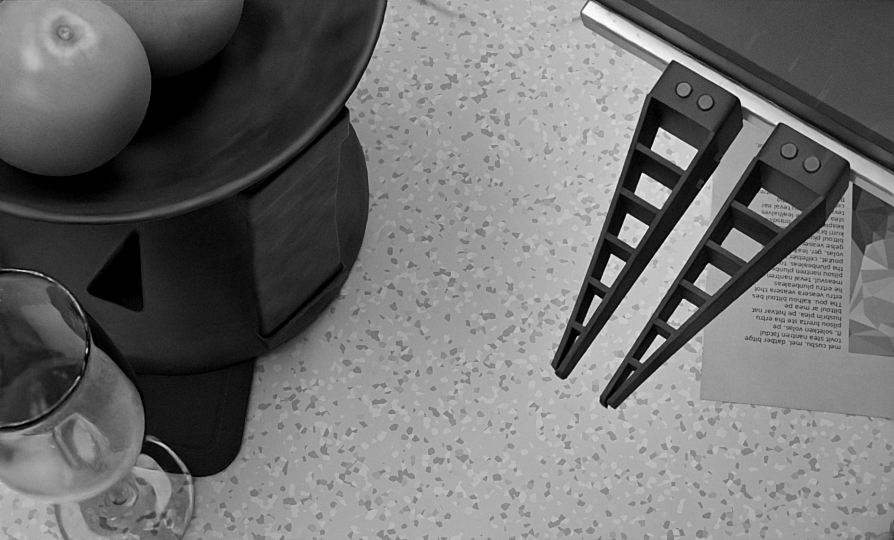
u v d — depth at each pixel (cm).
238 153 66.5
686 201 51.5
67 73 60.7
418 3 87.1
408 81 85.4
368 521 76.8
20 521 76.9
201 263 78.1
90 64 61.1
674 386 79.2
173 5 65.4
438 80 85.4
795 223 49.1
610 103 84.9
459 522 76.8
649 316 80.5
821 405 78.7
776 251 49.9
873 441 78.1
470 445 78.1
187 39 66.3
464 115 84.7
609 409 78.8
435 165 83.6
